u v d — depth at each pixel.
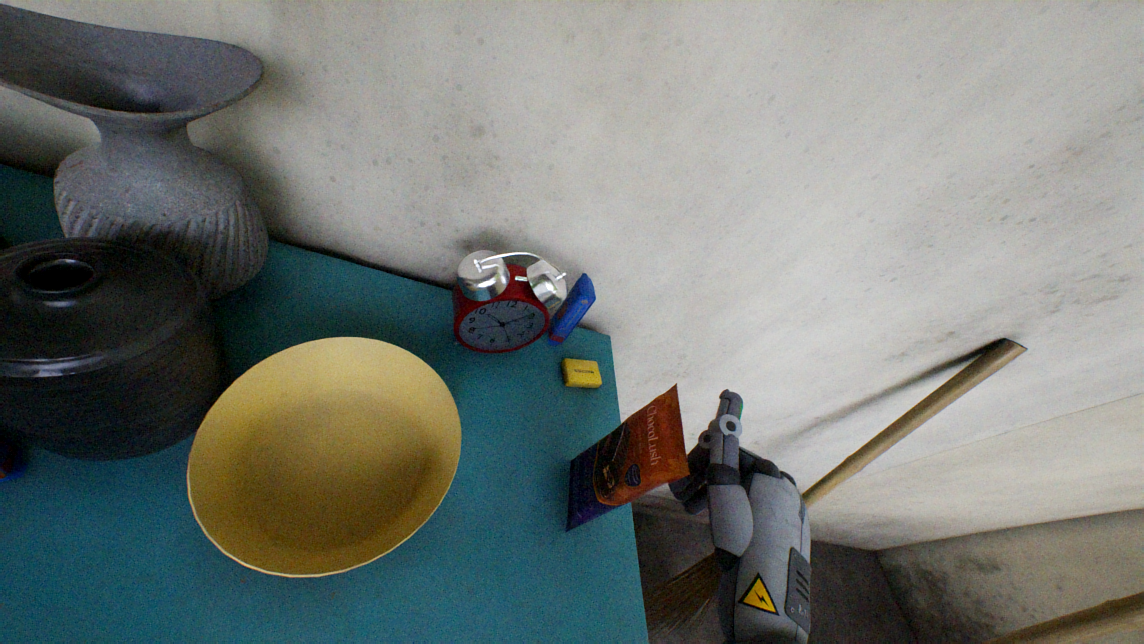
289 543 0.328
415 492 0.381
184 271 0.284
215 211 0.346
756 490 0.290
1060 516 1.303
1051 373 0.740
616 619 0.397
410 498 0.378
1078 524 1.299
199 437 0.302
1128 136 0.430
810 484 1.187
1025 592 1.357
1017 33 0.363
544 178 0.468
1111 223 0.506
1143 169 0.456
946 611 1.503
